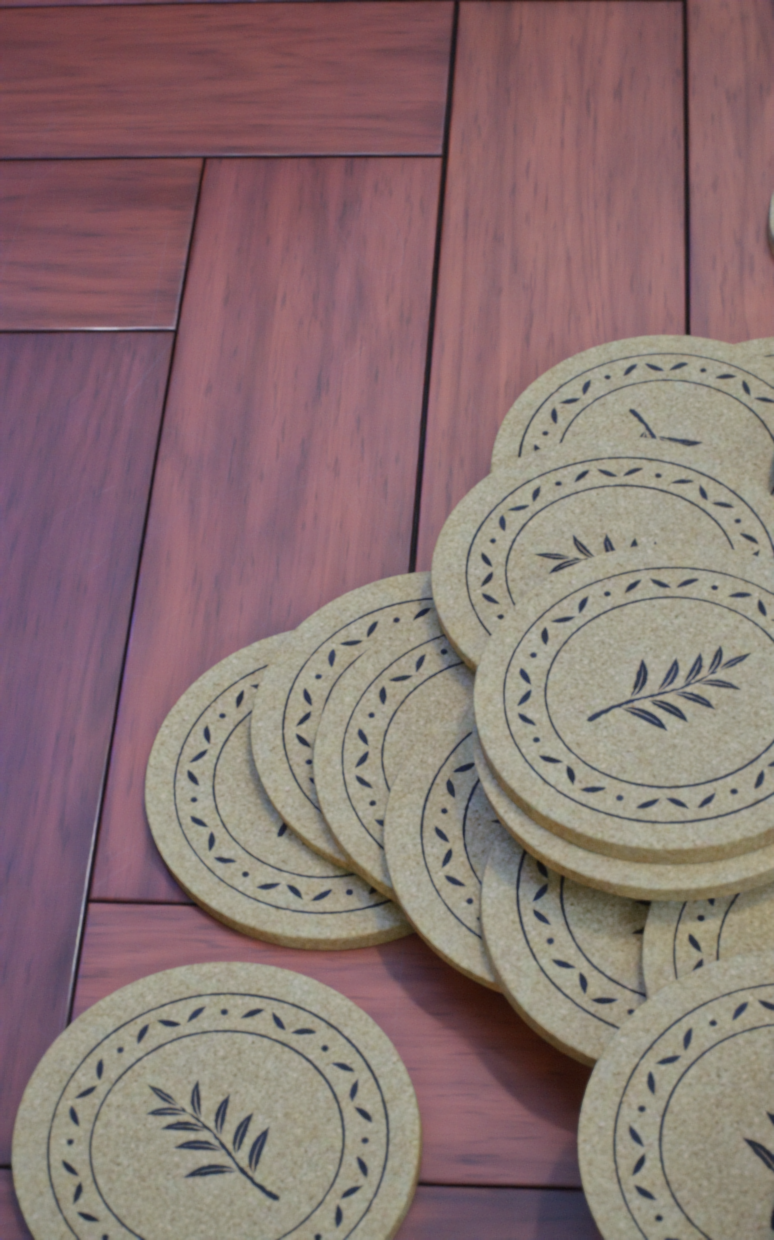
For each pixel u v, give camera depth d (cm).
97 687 75.8
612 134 87.9
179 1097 67.2
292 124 89.3
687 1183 61.0
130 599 77.7
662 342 79.9
